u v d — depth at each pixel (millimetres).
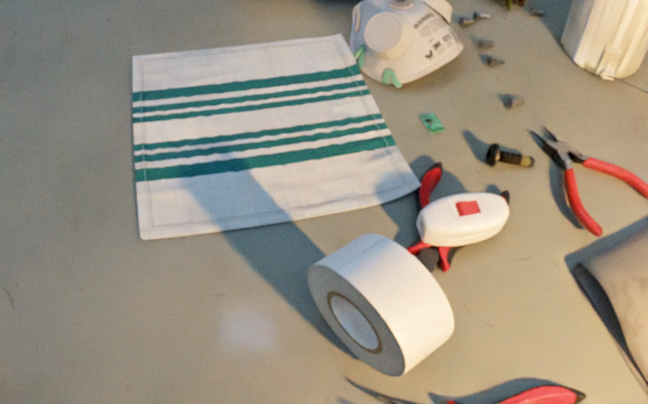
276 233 346
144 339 261
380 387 255
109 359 244
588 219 351
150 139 400
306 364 265
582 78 521
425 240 336
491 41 551
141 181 364
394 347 227
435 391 253
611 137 449
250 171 388
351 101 465
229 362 259
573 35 536
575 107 482
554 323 293
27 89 425
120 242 319
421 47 482
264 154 404
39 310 258
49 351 236
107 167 372
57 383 219
